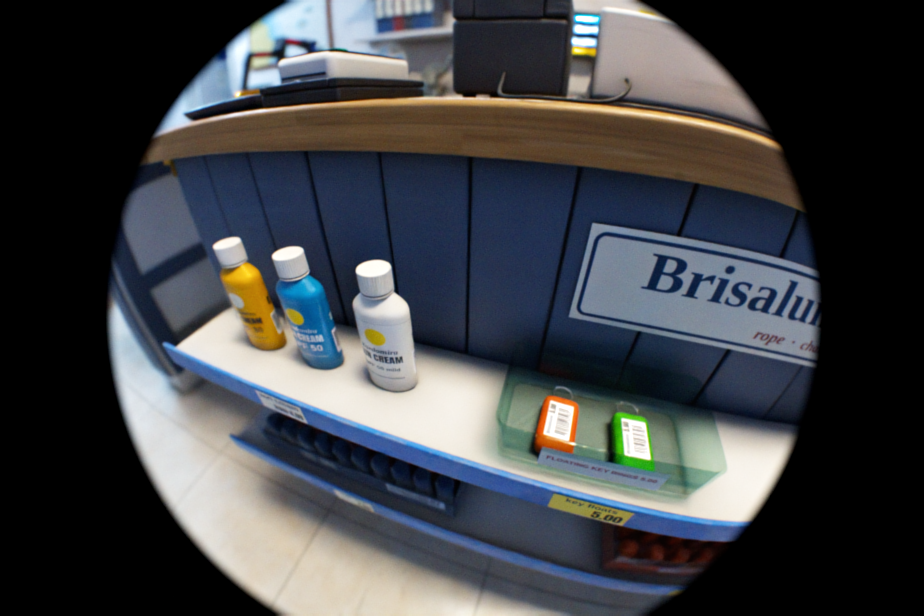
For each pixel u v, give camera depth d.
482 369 0.392
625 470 0.247
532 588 0.657
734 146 0.170
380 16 1.752
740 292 0.255
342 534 0.748
